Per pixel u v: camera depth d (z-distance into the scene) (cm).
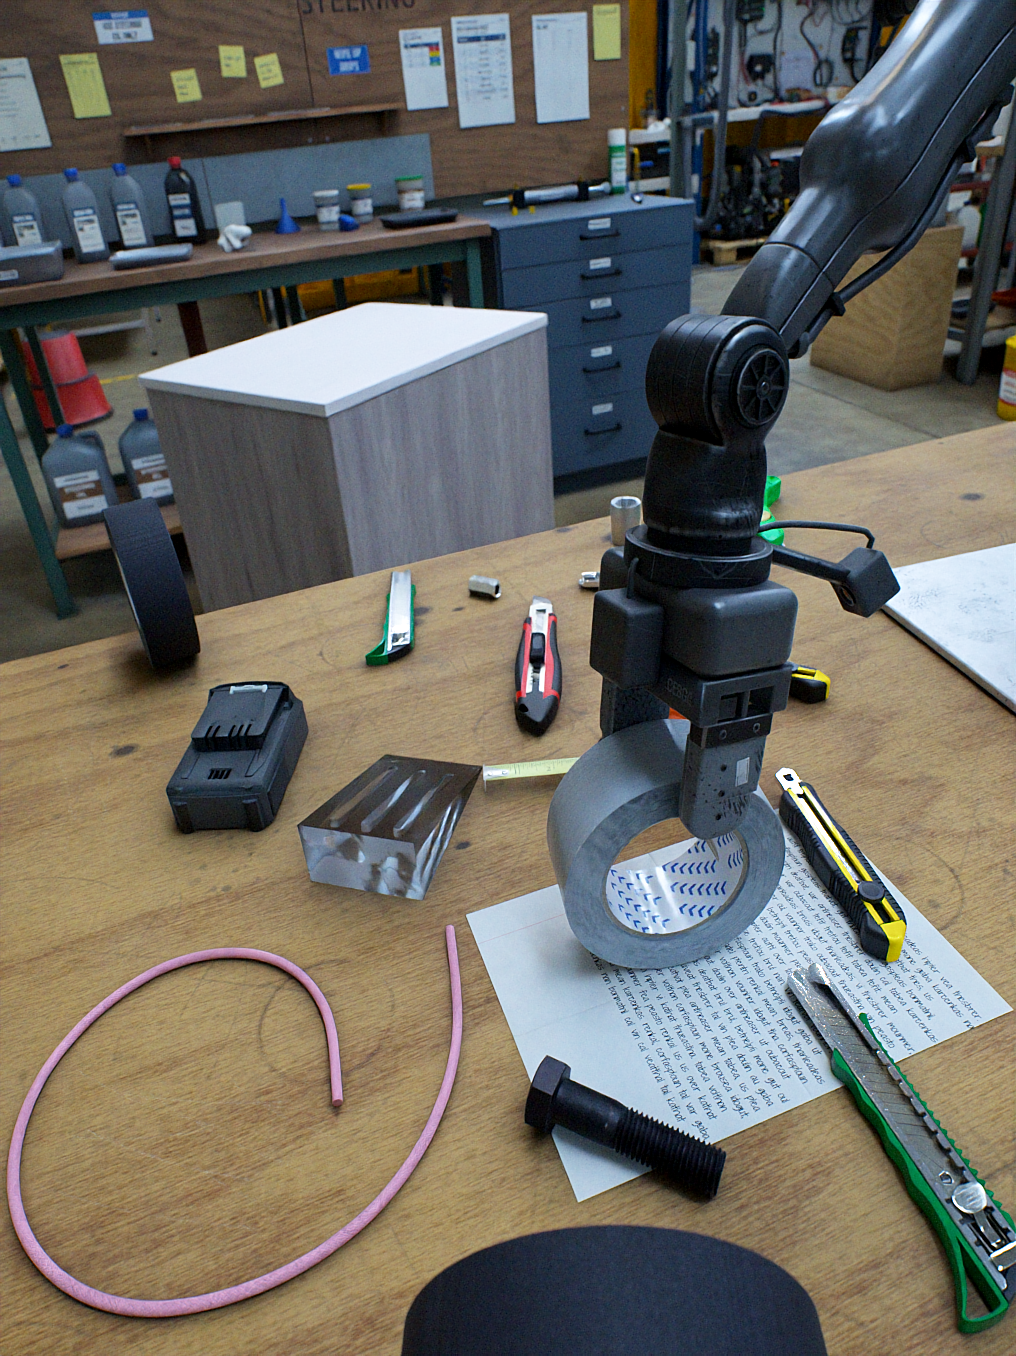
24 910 56.7
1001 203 362.2
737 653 37.8
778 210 733.2
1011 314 411.7
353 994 49.3
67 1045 47.5
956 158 39.2
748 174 708.6
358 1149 41.8
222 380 193.2
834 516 96.2
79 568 310.0
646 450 327.5
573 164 324.5
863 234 37.6
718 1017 46.1
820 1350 25.0
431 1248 37.9
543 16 298.6
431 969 50.3
